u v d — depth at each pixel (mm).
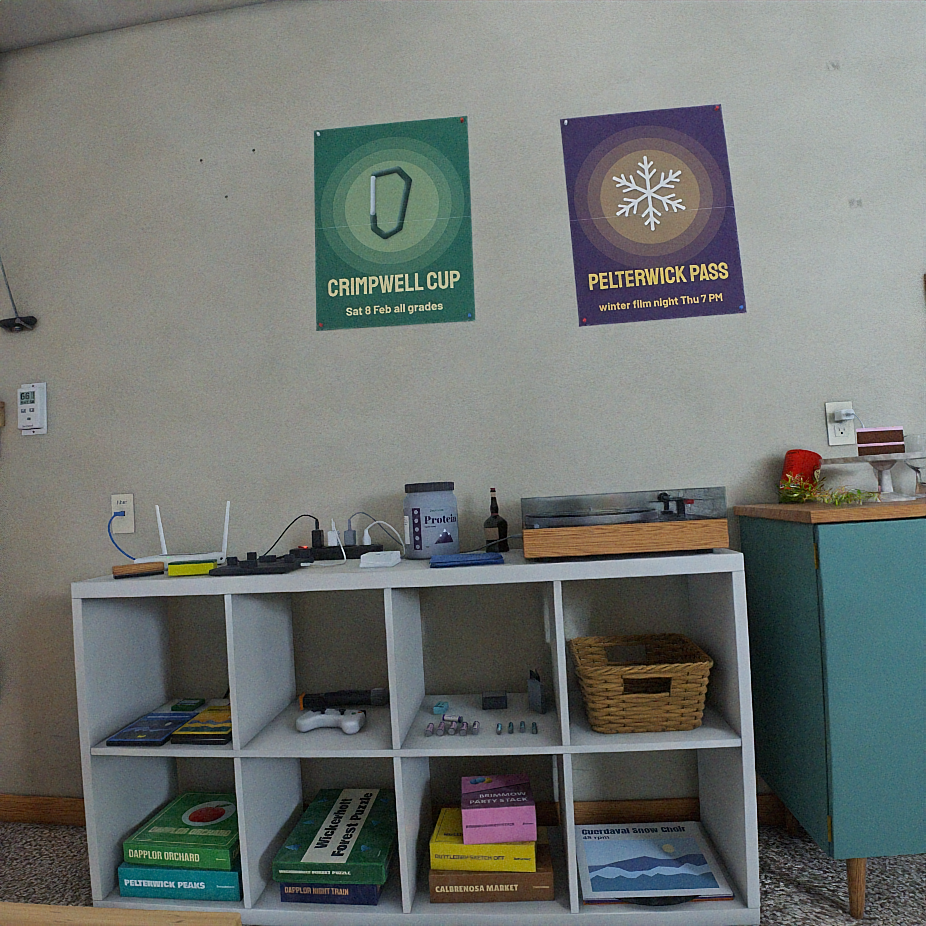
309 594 1741
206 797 1608
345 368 1760
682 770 1626
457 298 1737
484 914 1275
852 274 1642
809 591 1237
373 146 1780
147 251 1833
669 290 1684
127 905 1346
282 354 1779
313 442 1759
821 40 1676
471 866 1331
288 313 1783
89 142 1870
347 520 1740
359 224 1773
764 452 1644
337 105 1798
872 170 1648
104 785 1407
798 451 1564
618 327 1694
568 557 1386
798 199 1664
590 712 1333
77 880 1492
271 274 1793
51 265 1862
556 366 1705
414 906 1313
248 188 1812
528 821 1333
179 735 1380
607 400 1689
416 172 1765
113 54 1878
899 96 1649
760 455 1645
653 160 1704
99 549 1805
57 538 1820
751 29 1696
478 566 1317
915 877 1309
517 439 1706
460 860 1335
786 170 1670
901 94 1649
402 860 1297
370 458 1742
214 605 1765
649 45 1721
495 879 1314
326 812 1537
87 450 1823
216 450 1785
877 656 1170
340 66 1803
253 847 1361
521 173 1738
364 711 1489
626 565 1280
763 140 1680
